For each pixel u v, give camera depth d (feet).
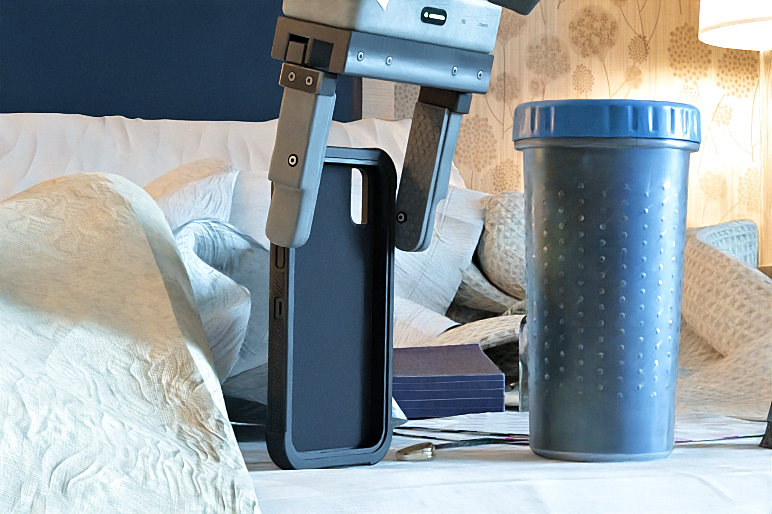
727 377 5.036
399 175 7.275
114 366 2.888
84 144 8.952
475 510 2.549
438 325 6.008
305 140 2.943
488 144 10.762
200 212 6.447
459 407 4.430
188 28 9.549
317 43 2.946
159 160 9.027
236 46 9.672
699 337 6.234
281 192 2.986
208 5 9.604
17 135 8.877
